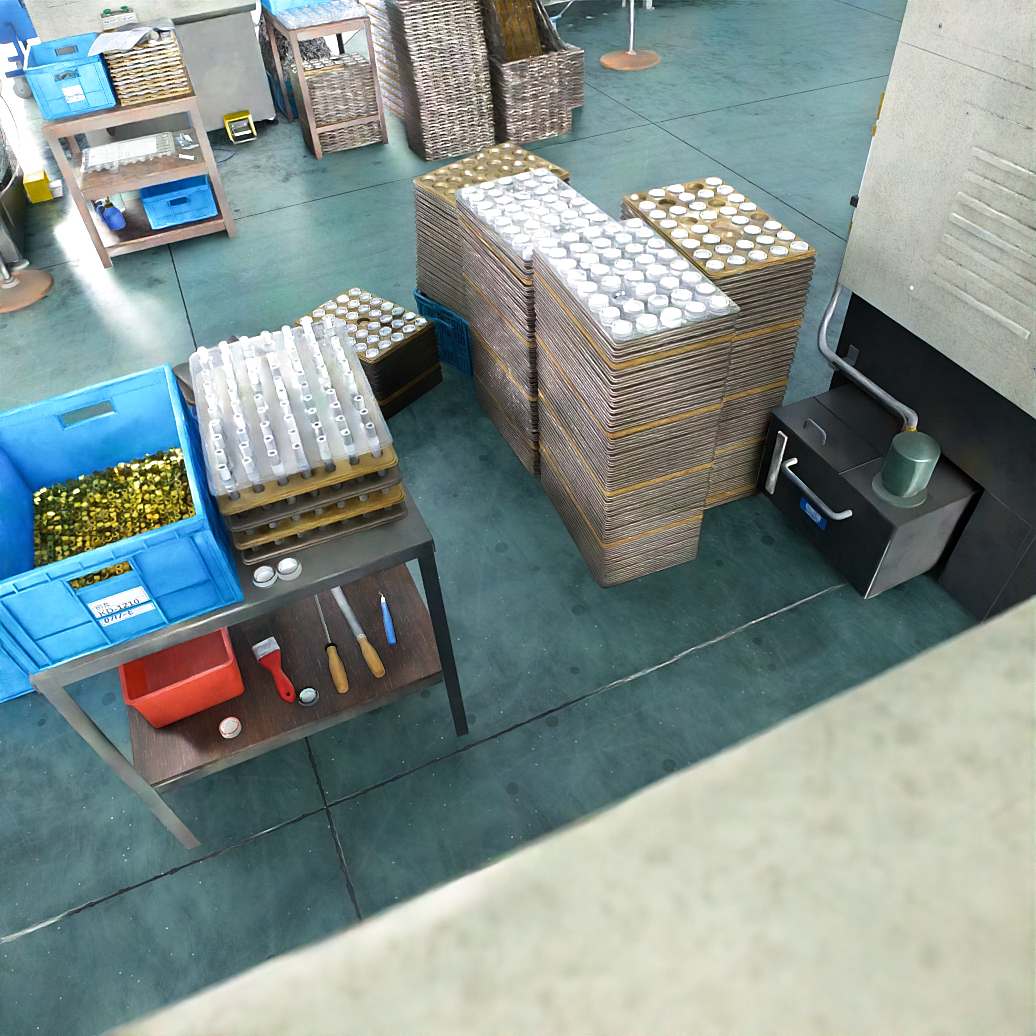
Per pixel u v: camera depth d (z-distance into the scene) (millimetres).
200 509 1125
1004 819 179
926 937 163
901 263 1737
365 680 1607
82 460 1430
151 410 1424
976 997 154
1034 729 194
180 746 1520
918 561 1931
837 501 1918
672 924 168
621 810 195
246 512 1248
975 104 1439
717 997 158
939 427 1828
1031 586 1727
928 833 178
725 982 160
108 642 1191
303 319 2647
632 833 185
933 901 168
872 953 162
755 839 180
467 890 181
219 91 4397
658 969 162
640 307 1611
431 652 1647
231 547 1345
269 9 4039
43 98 3027
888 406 1867
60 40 3239
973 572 1876
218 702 1576
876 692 211
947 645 226
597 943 166
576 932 168
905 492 1785
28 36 5130
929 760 190
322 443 1215
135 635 1205
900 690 208
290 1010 161
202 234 3570
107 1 3842
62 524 1353
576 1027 155
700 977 161
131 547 1104
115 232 3535
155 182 3346
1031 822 178
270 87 4826
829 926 166
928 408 1840
